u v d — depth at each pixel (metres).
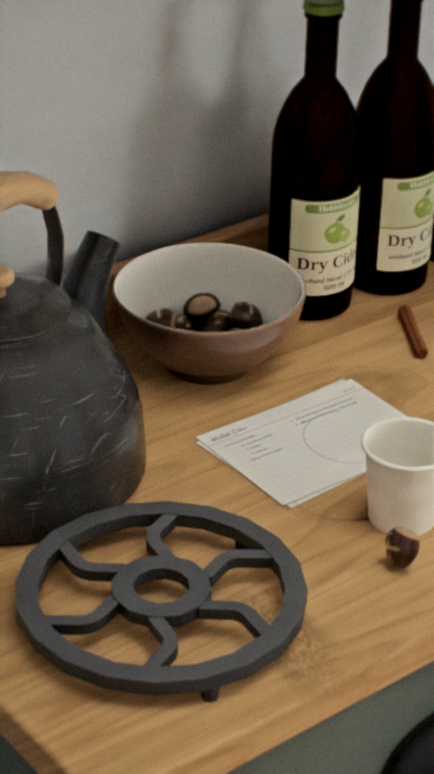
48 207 1.169
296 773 1.080
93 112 1.346
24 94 1.298
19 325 1.138
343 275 1.413
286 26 1.434
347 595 1.116
